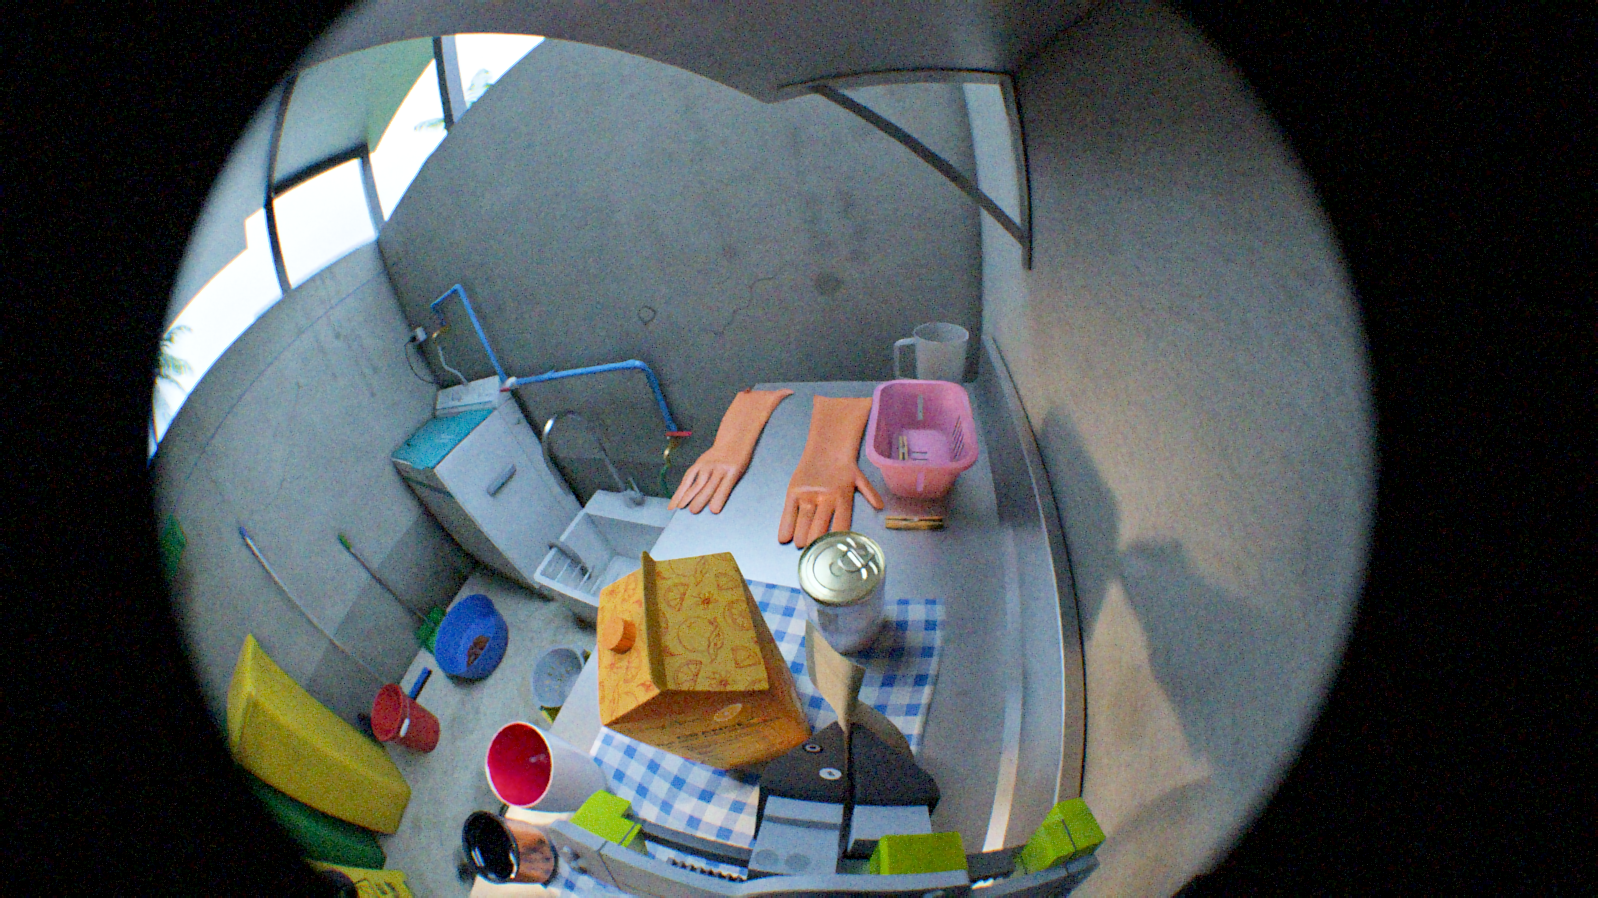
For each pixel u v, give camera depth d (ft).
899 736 0.702
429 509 4.842
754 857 0.195
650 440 4.040
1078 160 0.513
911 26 0.435
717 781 0.829
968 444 1.381
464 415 4.154
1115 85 0.223
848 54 0.649
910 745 0.809
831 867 0.182
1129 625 0.450
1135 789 0.213
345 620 2.984
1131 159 0.311
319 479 2.870
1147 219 0.344
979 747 0.739
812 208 2.069
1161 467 0.425
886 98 1.443
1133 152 0.294
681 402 3.527
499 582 5.395
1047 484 1.022
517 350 3.786
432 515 4.956
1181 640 0.280
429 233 2.923
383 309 3.705
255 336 1.414
